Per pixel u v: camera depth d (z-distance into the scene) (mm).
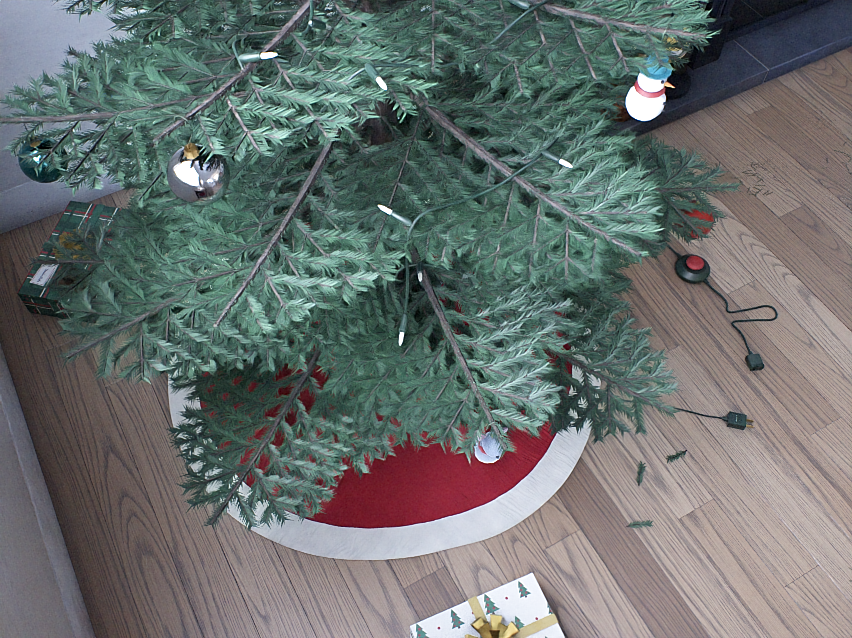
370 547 1495
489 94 1075
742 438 1622
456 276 1160
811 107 2149
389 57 850
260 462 1585
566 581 1465
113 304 1099
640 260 868
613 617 1431
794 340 1749
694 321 1775
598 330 1322
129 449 1601
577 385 1262
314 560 1483
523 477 1570
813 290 1822
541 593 1364
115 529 1513
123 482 1563
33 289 1725
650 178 1258
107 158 1015
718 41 2062
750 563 1484
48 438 1613
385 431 1233
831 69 2233
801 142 2078
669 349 1735
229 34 874
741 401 1668
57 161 1002
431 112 1058
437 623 1336
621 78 1117
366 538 1504
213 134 761
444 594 1451
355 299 1126
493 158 1004
